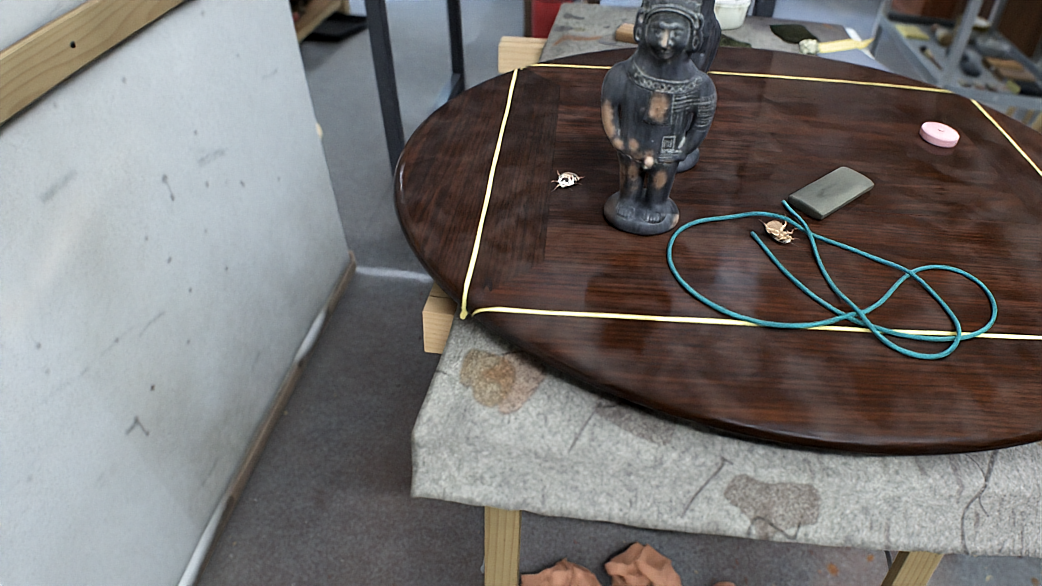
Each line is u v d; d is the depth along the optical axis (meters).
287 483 1.292
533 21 2.807
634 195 0.628
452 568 1.166
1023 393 0.482
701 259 0.605
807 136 0.790
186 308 1.067
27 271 0.724
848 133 0.800
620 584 1.105
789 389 0.487
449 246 0.616
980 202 0.688
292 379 1.463
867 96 0.886
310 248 1.531
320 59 2.930
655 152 0.579
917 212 0.670
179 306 1.047
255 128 1.231
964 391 0.484
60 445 0.796
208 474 1.170
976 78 1.812
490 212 0.659
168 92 0.959
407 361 1.546
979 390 0.485
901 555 0.717
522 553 1.190
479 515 1.247
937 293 0.572
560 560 1.181
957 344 0.515
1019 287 0.579
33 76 0.680
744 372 0.500
